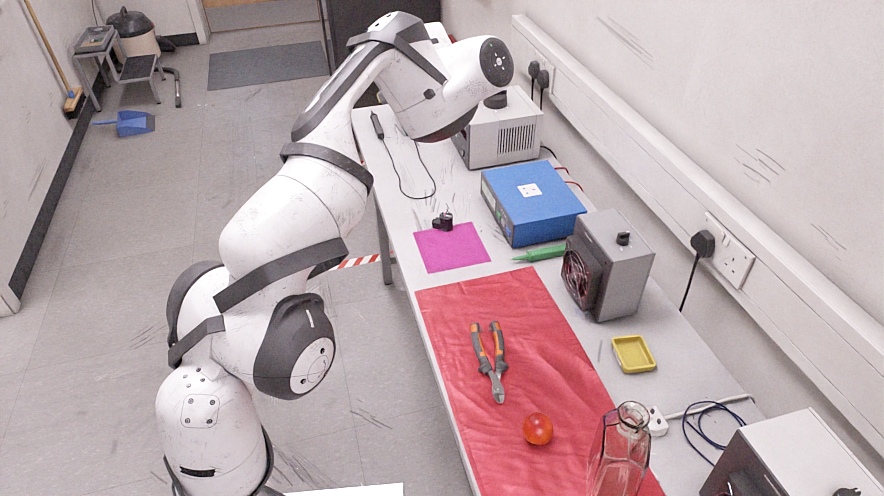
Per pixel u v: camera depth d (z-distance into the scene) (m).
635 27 1.382
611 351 1.199
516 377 1.152
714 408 1.091
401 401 2.100
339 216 0.649
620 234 1.156
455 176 1.706
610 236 1.190
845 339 0.913
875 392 0.879
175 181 3.227
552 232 1.443
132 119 3.790
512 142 1.702
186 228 2.901
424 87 0.762
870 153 0.865
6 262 2.492
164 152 3.468
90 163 3.391
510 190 1.501
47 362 2.270
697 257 1.201
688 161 1.263
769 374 1.163
